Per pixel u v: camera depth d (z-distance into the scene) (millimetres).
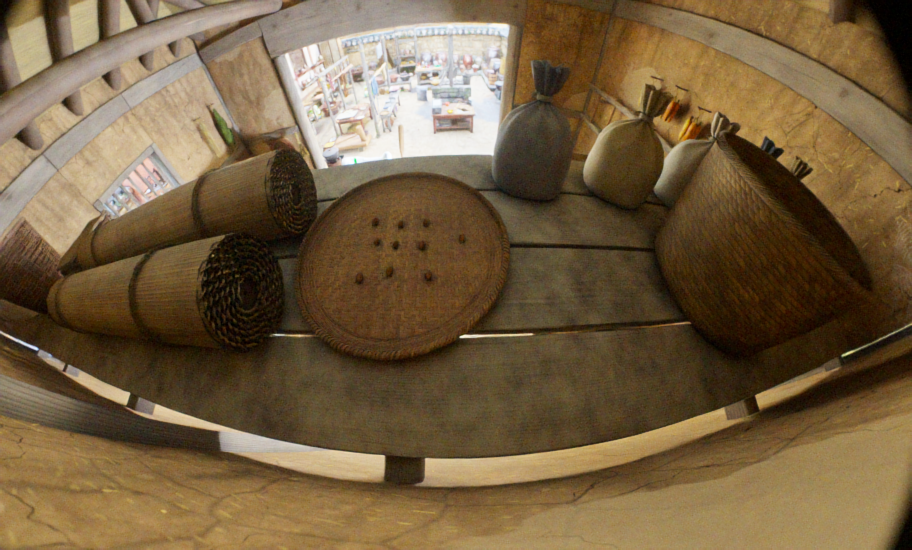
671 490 136
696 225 328
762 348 270
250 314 354
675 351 369
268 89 1926
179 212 394
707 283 320
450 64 4229
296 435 340
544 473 347
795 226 150
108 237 402
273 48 1587
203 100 1642
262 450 435
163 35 537
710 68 718
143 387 368
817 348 296
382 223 554
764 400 397
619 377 359
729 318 292
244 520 111
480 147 4390
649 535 87
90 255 411
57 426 84
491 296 414
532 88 2065
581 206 578
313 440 337
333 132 5308
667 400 327
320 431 344
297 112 2192
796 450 81
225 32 1332
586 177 591
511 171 525
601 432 320
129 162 1049
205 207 393
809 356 294
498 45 6996
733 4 425
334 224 566
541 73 376
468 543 127
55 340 444
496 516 176
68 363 389
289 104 2123
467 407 357
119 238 403
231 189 388
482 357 395
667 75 1038
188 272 259
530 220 552
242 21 1306
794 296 175
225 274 300
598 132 1903
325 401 368
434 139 4636
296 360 405
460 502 227
